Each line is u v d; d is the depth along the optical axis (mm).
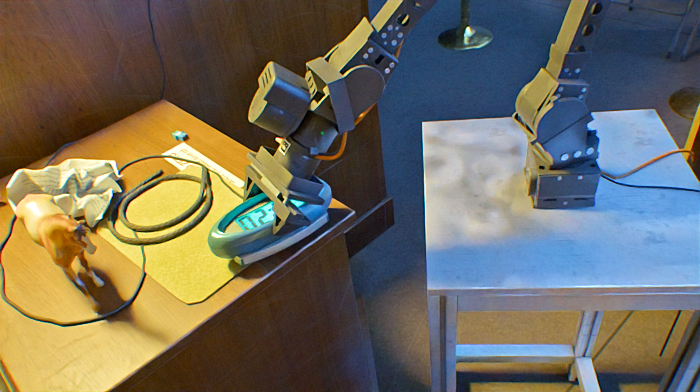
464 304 776
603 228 801
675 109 2446
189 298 728
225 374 792
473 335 1715
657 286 714
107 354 680
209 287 738
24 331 726
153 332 697
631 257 754
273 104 662
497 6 3535
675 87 2594
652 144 930
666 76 2675
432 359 870
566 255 771
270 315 805
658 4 3267
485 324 1740
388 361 1684
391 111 2752
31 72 1049
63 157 1042
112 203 913
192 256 788
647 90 2605
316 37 1492
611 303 747
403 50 3237
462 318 1768
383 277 1940
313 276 837
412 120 2667
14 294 780
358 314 983
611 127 979
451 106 2717
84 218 892
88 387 647
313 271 832
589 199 826
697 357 806
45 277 799
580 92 734
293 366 904
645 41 2956
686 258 741
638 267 740
